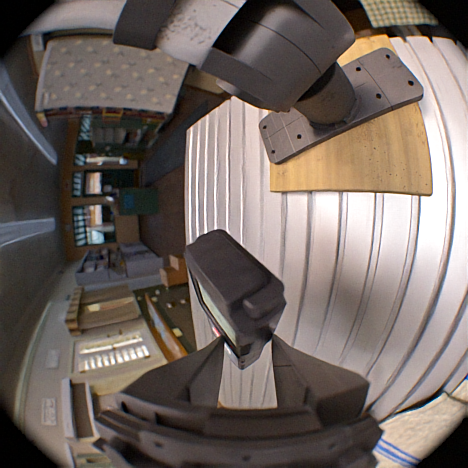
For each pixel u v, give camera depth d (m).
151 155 4.158
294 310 0.231
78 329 1.133
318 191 0.191
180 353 0.945
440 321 0.080
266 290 0.069
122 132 2.865
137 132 3.168
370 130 0.118
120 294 1.993
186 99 2.391
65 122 3.149
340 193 0.172
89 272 2.771
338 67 0.078
